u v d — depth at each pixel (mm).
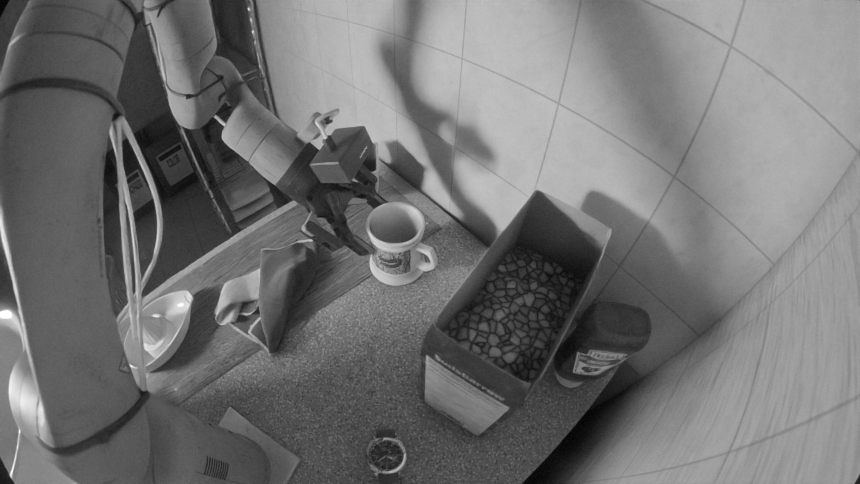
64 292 92
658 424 259
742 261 247
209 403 384
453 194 606
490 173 504
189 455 186
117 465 97
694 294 316
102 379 109
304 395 415
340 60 655
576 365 376
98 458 86
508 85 390
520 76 369
